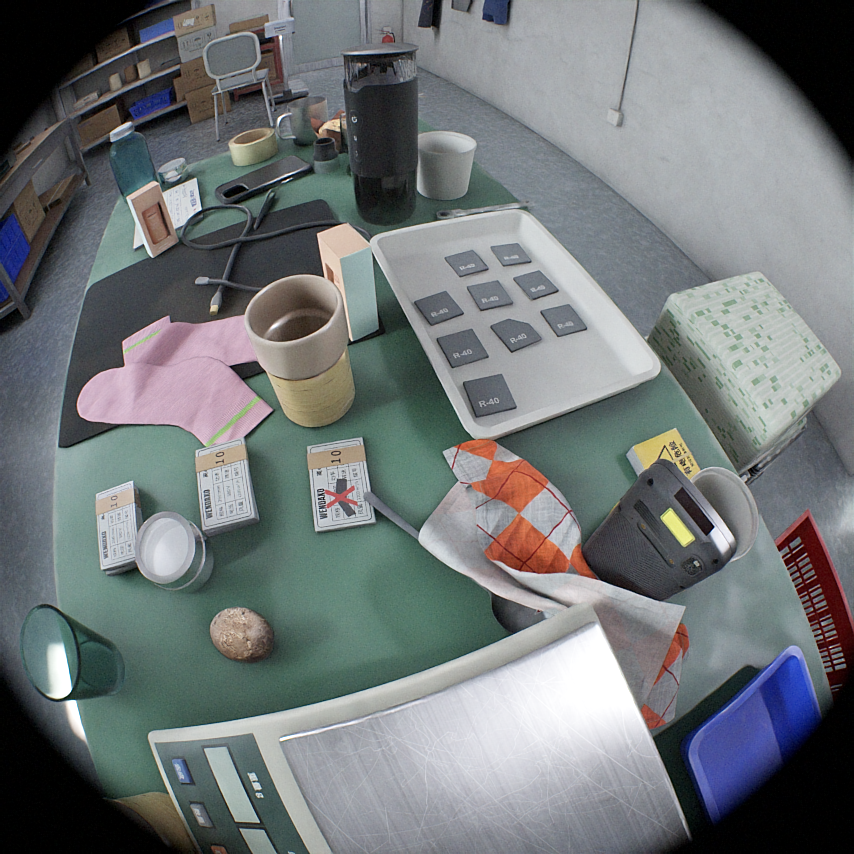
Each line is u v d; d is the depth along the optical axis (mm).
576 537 326
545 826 155
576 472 391
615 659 211
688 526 192
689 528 192
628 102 1762
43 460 1251
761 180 1264
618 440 408
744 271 1582
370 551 352
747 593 318
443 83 3361
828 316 1193
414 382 442
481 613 326
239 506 352
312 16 3284
